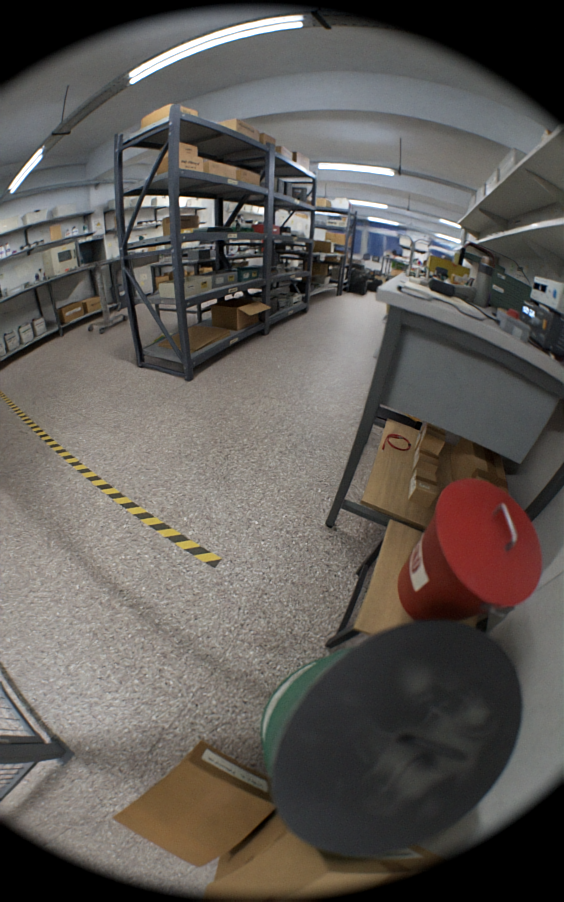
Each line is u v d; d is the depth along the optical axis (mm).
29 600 762
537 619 370
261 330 2666
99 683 600
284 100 1038
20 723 341
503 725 130
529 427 489
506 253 893
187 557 993
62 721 451
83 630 731
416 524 895
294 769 161
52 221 2372
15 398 1906
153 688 624
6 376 2318
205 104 1223
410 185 2931
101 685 597
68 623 737
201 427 1567
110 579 895
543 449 632
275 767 166
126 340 2707
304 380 1995
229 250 2925
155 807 211
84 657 657
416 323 508
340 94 814
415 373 614
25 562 880
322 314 3462
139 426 1571
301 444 1474
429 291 586
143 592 874
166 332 1796
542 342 385
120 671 649
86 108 512
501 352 424
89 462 1343
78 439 1482
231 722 564
